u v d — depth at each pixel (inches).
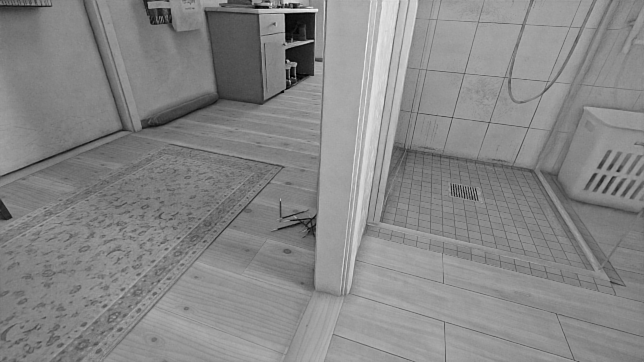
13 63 55.52
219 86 106.65
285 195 56.40
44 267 39.25
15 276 37.82
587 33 55.04
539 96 58.69
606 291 39.71
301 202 54.64
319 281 36.80
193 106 93.82
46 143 63.07
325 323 33.76
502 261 43.52
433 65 65.51
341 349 31.68
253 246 44.40
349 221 31.37
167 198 53.74
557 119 62.35
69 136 67.07
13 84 56.10
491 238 47.83
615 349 32.88
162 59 83.78
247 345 31.66
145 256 41.59
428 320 35.03
